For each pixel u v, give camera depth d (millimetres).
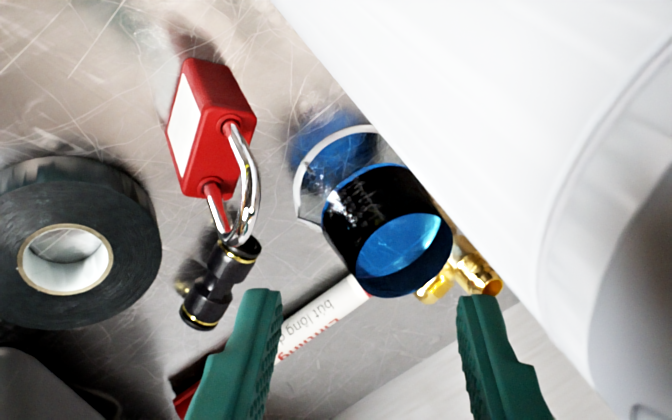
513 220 89
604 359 78
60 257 287
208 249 313
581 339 81
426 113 109
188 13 246
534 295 92
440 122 104
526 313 423
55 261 287
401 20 115
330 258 344
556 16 85
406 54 113
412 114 114
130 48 246
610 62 76
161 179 282
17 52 234
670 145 67
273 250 327
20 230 252
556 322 87
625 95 73
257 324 180
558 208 80
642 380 71
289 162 300
